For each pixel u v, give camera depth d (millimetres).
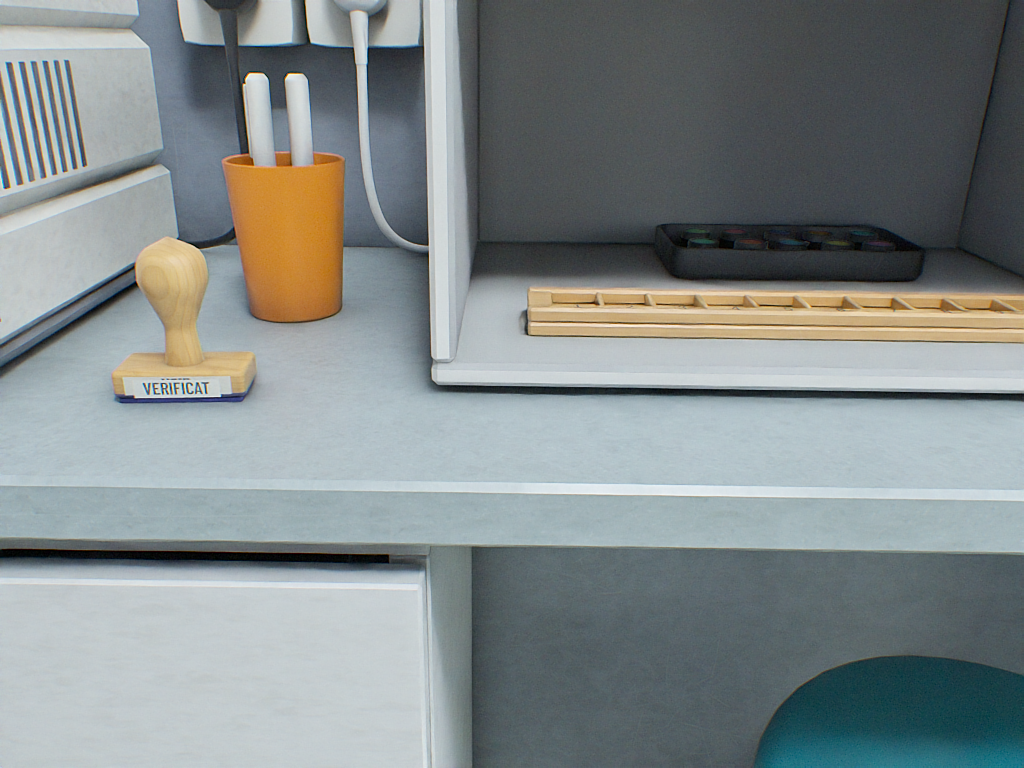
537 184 642
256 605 357
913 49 604
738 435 379
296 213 491
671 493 334
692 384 412
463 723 713
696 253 552
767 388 415
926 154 632
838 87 614
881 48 604
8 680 373
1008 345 447
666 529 339
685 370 411
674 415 398
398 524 339
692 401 414
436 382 415
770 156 633
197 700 377
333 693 375
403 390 422
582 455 358
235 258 673
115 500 336
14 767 393
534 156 634
